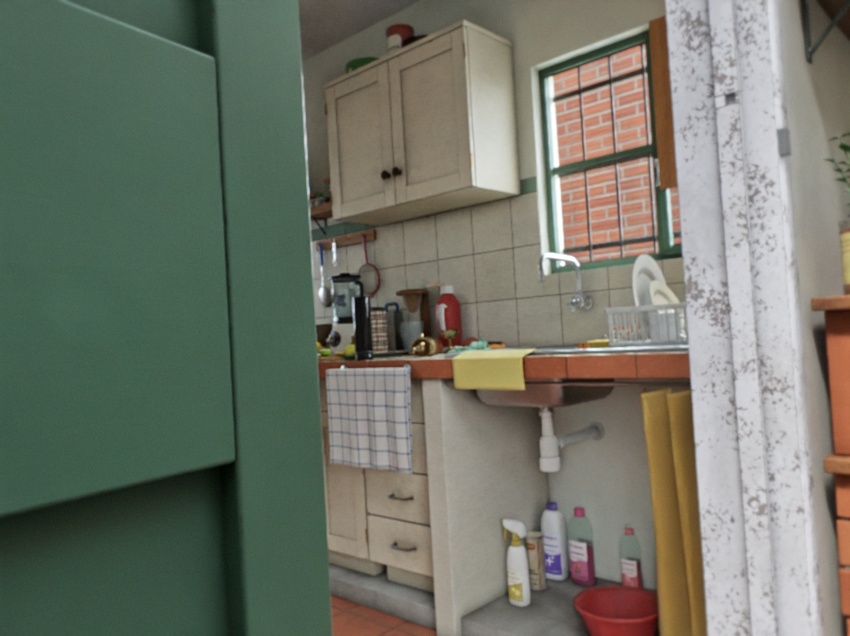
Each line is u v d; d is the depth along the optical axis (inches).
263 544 10.81
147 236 9.41
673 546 66.70
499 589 92.09
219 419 10.24
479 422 91.09
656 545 66.48
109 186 8.98
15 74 8.06
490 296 108.97
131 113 9.32
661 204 90.89
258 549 10.72
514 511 95.56
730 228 42.62
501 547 92.95
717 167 43.53
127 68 9.31
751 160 42.13
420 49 102.25
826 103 51.51
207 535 10.42
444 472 85.74
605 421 96.04
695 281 44.65
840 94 55.19
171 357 9.61
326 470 107.12
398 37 111.68
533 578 93.49
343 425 94.90
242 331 10.72
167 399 9.51
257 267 11.07
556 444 87.28
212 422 10.13
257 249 11.09
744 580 42.97
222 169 10.63
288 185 11.79
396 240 123.20
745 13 42.18
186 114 10.08
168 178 9.75
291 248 11.75
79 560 8.75
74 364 8.44
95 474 8.58
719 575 44.02
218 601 10.52
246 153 11.02
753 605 42.18
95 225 8.78
